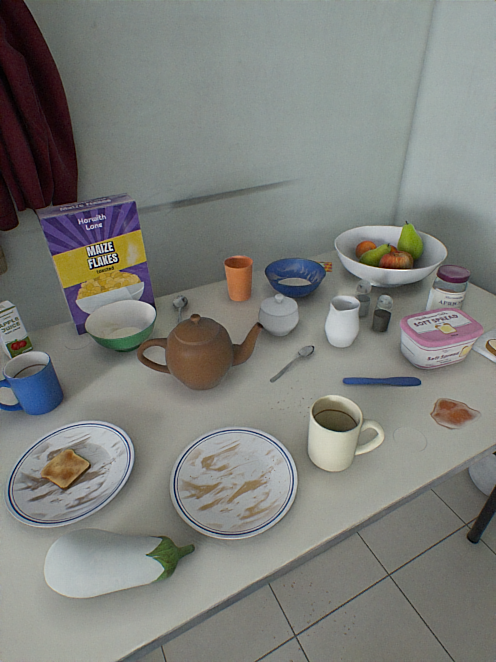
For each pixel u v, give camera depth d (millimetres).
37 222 1151
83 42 993
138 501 610
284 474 625
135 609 494
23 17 856
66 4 943
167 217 1317
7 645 468
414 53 1421
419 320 838
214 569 528
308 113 1355
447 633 1088
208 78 1161
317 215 1591
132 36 1031
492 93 1281
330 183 1541
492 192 1372
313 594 1174
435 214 1599
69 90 1029
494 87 1271
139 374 844
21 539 568
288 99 1299
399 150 1611
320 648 1070
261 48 1185
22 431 728
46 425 738
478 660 1039
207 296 1093
